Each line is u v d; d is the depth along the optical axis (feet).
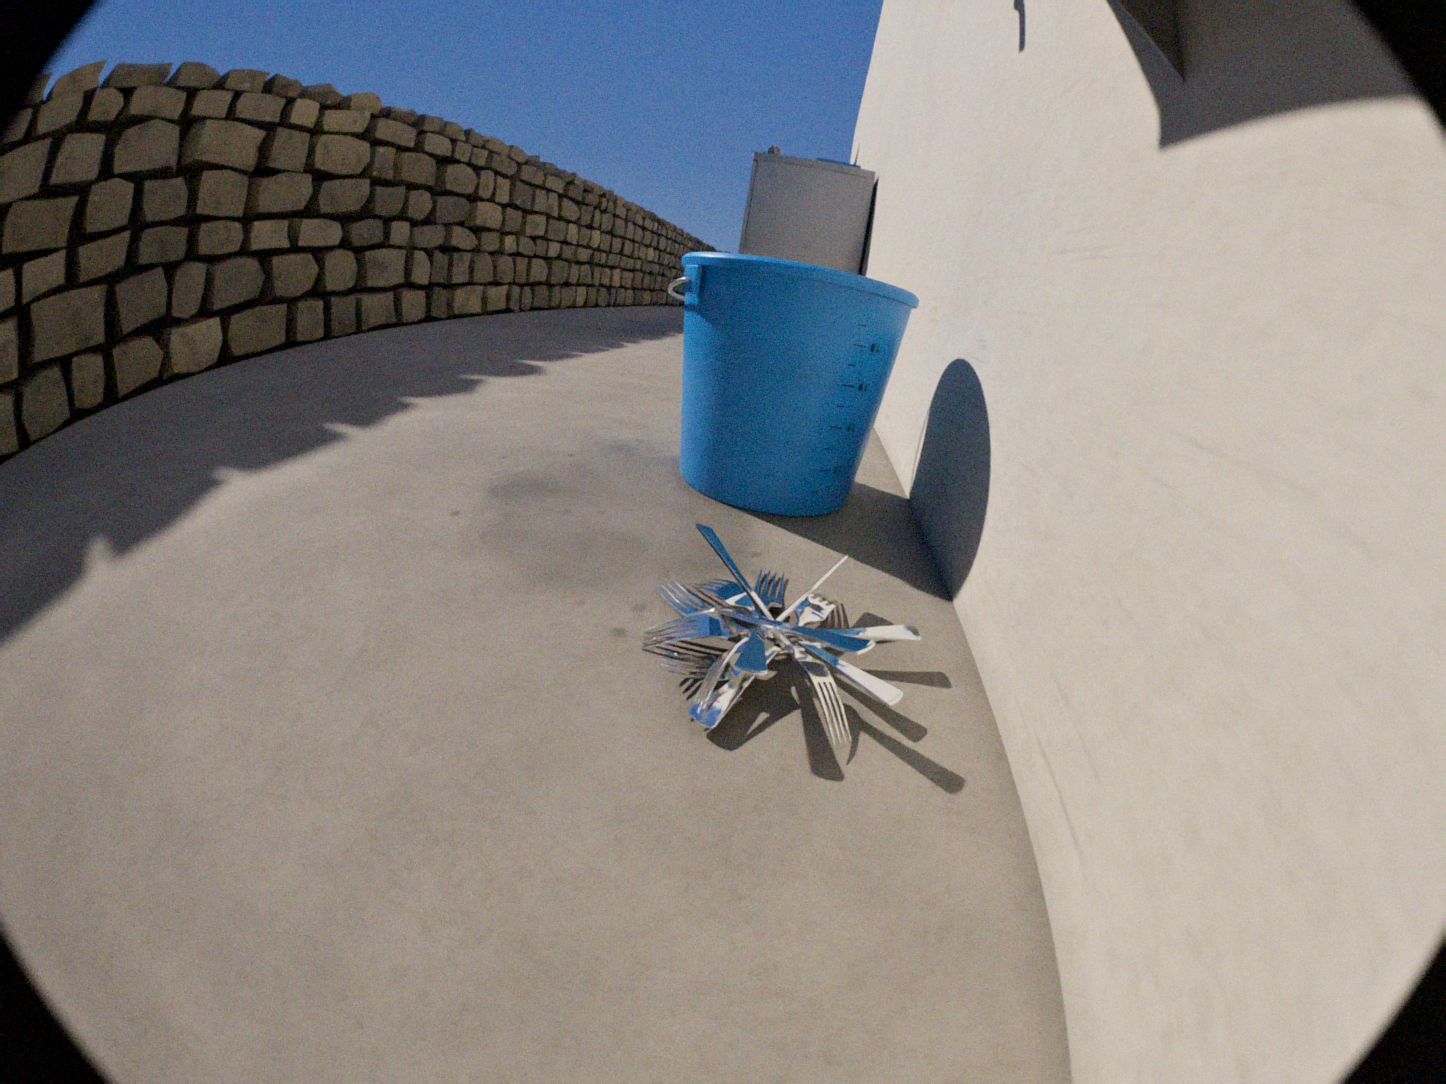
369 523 1.340
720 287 1.519
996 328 1.399
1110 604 0.692
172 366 2.869
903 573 1.575
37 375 1.133
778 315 1.472
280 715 0.676
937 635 1.282
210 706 0.616
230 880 0.374
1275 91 0.176
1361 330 0.191
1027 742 0.841
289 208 3.687
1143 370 0.657
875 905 0.606
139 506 1.088
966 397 1.635
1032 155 1.081
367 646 0.904
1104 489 0.764
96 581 0.702
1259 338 0.373
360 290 5.704
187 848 0.368
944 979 0.486
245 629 0.823
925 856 0.688
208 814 0.441
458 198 6.699
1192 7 0.231
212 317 3.386
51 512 0.812
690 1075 0.361
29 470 0.960
